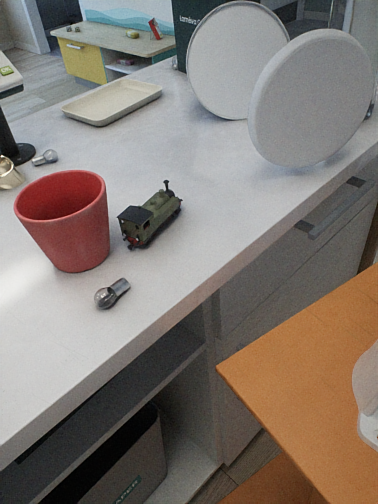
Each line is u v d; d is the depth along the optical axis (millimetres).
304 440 444
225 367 520
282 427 456
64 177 508
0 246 560
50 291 486
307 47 496
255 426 1089
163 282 478
